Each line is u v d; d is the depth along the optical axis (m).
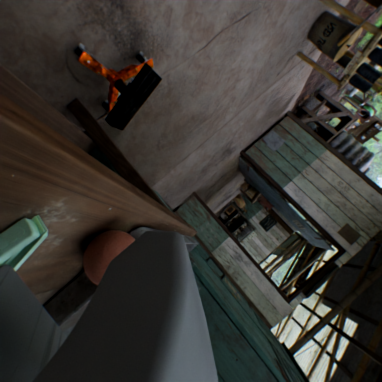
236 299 1.274
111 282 0.062
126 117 0.948
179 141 1.938
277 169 3.413
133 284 0.059
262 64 1.877
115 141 1.383
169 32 1.050
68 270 0.264
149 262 0.069
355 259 4.583
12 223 0.139
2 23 0.655
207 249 3.281
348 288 4.242
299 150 3.434
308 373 3.719
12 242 0.134
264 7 1.356
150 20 0.945
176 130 1.763
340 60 2.298
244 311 1.222
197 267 0.895
